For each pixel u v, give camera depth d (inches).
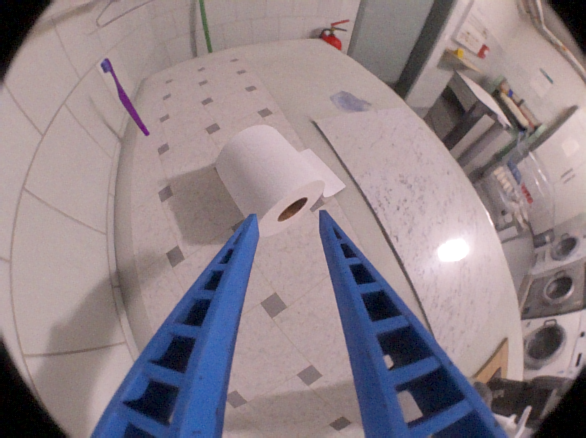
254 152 5.93
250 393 5.34
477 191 58.31
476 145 32.38
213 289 2.24
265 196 5.55
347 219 9.00
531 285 36.61
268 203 5.51
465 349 6.19
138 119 8.51
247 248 3.07
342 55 17.37
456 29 30.40
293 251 8.07
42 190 2.53
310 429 4.63
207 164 9.44
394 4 28.59
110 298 5.42
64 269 3.17
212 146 9.96
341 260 2.36
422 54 45.51
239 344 6.27
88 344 2.74
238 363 5.90
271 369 5.94
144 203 8.20
